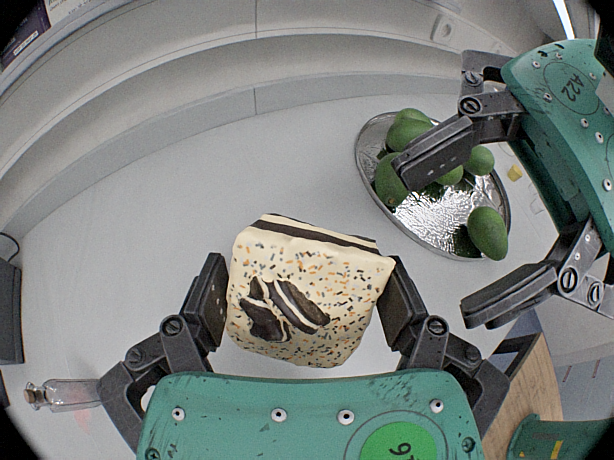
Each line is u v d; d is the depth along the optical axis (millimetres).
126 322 229
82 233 275
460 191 393
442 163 88
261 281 94
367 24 302
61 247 254
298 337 111
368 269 103
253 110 421
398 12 286
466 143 77
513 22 351
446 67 530
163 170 352
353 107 482
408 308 84
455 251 329
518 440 163
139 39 169
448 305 287
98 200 310
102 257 264
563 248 57
